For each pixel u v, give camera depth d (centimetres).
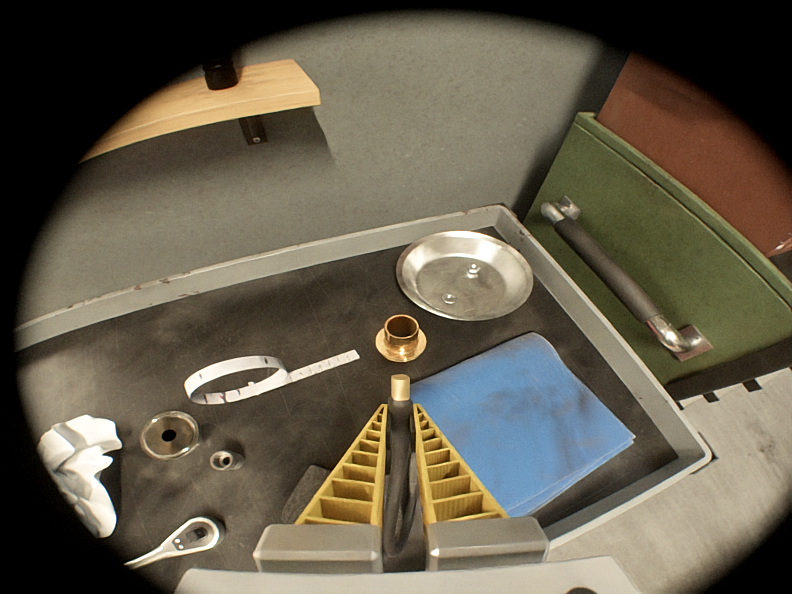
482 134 50.6
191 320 37.2
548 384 36.5
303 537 7.1
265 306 38.9
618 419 35.5
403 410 16.0
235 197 45.6
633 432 35.4
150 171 36.6
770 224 30.9
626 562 97.1
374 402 34.6
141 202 39.9
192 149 36.5
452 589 5.7
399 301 40.9
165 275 53.7
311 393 34.5
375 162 49.0
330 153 44.8
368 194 54.6
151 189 38.9
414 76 37.9
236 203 46.6
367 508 9.0
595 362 39.2
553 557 96.9
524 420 34.6
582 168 47.8
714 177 33.9
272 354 36.2
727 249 35.0
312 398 34.3
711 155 32.8
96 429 29.7
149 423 27.3
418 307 40.7
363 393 35.0
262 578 5.7
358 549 6.9
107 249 44.0
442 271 42.2
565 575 6.0
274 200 48.8
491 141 52.6
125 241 44.2
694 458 31.9
